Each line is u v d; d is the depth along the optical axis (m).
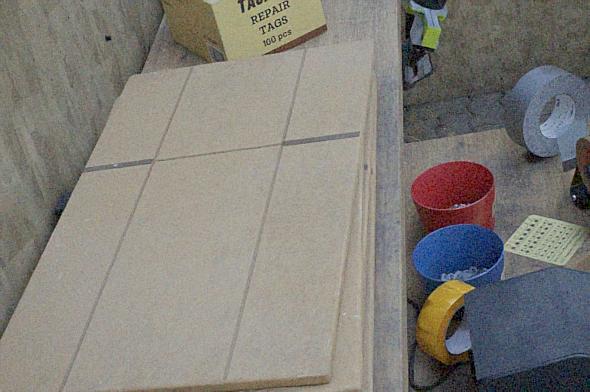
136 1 1.182
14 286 0.795
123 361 0.590
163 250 0.667
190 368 0.573
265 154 0.731
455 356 1.487
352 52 0.823
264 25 0.937
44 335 0.625
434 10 1.728
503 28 3.650
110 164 0.768
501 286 1.407
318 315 0.584
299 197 0.680
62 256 0.688
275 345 0.572
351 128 0.733
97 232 0.701
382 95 0.857
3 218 0.794
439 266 1.643
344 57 0.819
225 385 0.560
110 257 0.674
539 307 1.350
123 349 0.598
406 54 1.782
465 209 1.655
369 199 0.698
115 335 0.610
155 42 1.039
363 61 0.807
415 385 1.483
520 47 3.686
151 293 0.634
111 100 1.058
